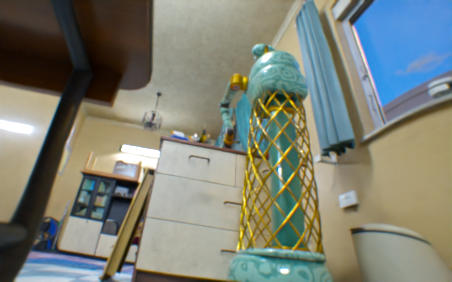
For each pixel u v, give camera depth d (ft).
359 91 5.749
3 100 10.126
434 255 3.311
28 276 3.314
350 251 4.869
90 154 17.172
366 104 5.571
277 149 3.236
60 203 16.642
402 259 3.231
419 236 3.373
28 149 12.618
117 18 0.765
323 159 6.451
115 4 0.721
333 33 7.027
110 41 0.852
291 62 4.005
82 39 0.788
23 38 0.879
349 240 4.950
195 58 13.253
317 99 6.053
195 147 4.504
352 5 6.749
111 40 0.847
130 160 19.157
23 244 0.593
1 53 0.929
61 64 0.958
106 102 0.918
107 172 18.359
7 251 0.574
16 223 0.601
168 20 11.400
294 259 2.564
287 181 2.983
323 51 6.391
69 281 2.969
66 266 5.285
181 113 18.137
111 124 20.360
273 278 2.442
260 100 4.032
